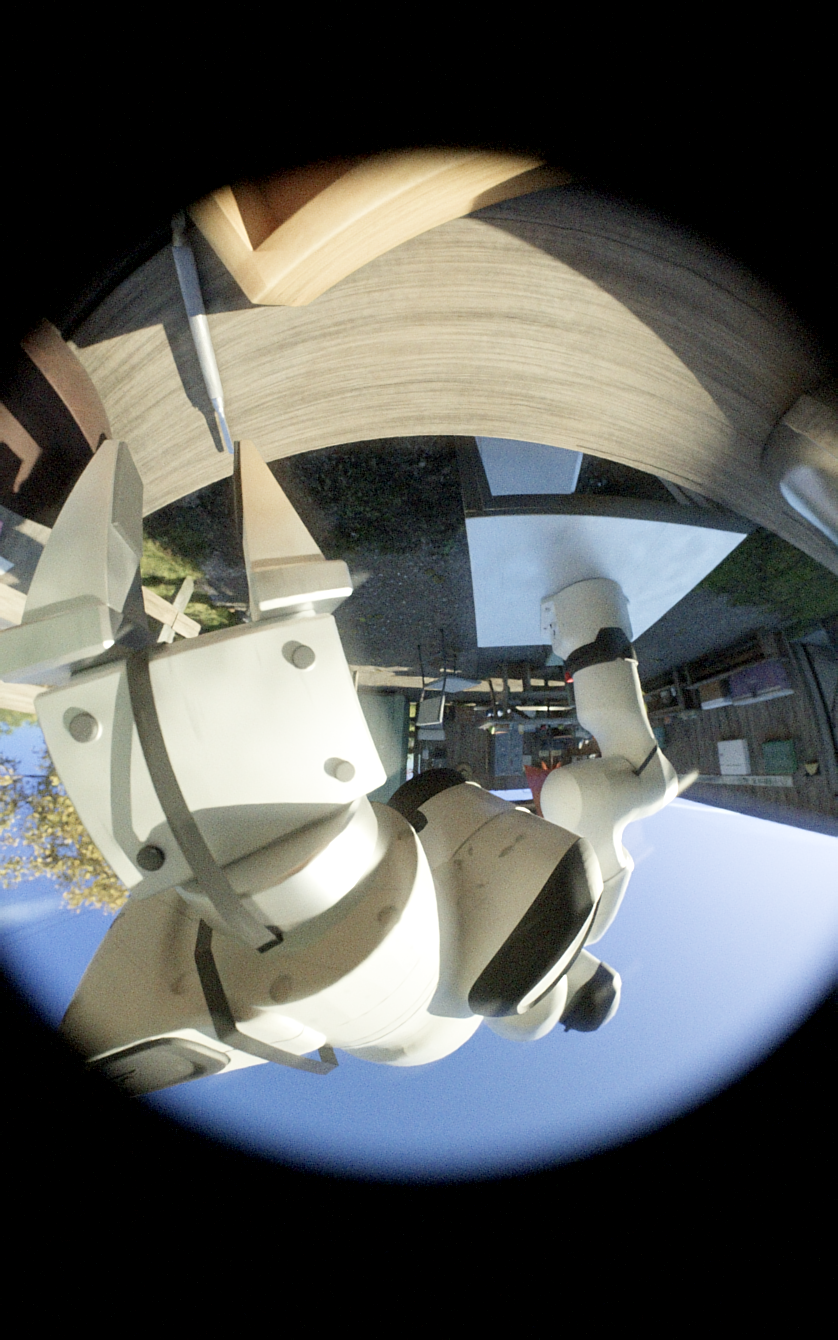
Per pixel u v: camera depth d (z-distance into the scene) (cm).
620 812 21.7
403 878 5.3
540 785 257.8
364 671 342.6
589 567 29.9
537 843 9.7
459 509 96.4
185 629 129.7
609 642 29.4
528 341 5.2
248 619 142.6
